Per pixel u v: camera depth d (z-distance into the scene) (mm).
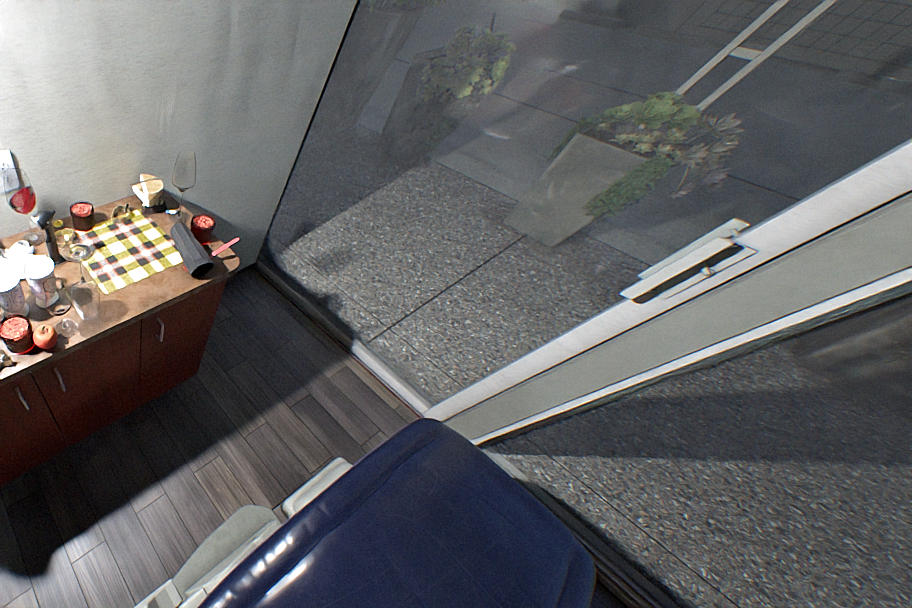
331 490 877
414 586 752
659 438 1691
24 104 912
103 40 905
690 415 1769
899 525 1487
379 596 741
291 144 1630
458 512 856
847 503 1534
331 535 811
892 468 1633
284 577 796
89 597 1269
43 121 967
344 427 1682
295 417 1705
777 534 1453
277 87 1337
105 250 1130
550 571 800
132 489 1490
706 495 1539
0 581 1290
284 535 834
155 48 990
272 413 1715
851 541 1445
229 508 1457
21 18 786
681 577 1354
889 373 1765
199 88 1157
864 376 1824
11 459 1263
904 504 1538
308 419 1701
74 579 1299
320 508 848
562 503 1503
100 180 1204
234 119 1334
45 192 1123
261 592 801
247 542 1305
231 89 1229
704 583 1344
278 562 808
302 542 811
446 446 984
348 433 1665
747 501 1528
